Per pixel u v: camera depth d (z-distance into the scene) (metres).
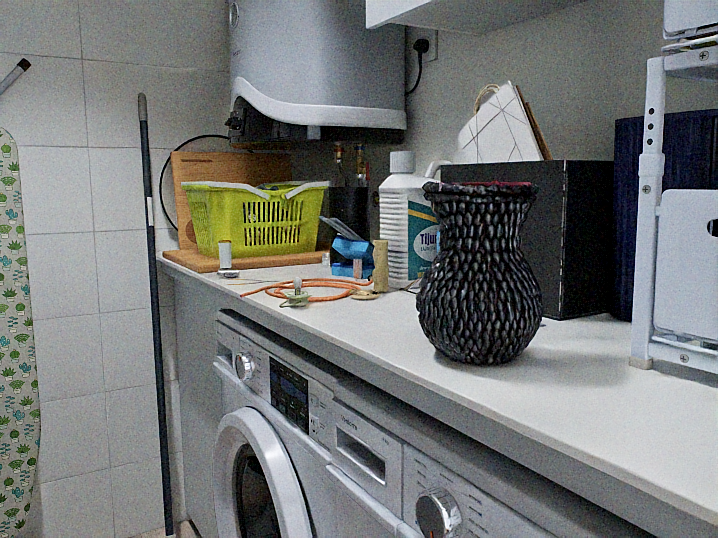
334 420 0.889
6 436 1.621
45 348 1.784
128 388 1.919
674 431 0.512
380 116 1.654
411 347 0.778
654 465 0.451
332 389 0.919
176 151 1.881
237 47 1.671
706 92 1.035
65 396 1.827
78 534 1.890
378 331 0.863
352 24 1.586
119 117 1.817
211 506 1.756
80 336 1.830
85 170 1.786
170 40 1.867
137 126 1.846
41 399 1.794
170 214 1.901
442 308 0.677
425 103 1.710
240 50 1.655
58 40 1.713
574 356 0.732
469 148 1.155
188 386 1.883
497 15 1.304
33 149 1.712
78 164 1.775
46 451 1.817
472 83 1.537
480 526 0.619
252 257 1.568
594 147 1.238
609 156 1.209
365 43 1.612
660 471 0.442
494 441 0.628
